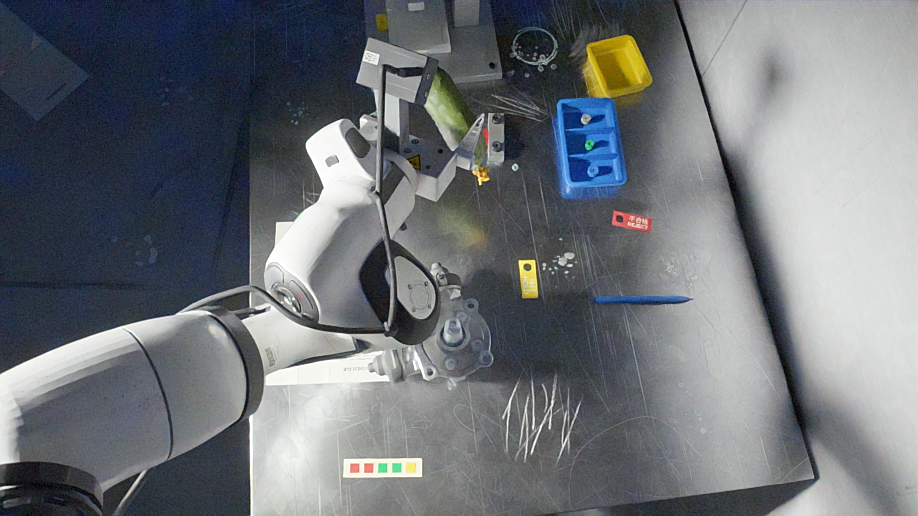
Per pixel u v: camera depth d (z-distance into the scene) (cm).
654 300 86.6
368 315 60.7
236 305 175.8
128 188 188.8
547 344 85.5
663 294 87.9
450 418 82.1
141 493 158.6
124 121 197.0
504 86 100.0
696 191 93.4
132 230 184.0
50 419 39.9
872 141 63.9
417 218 92.1
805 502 83.8
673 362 84.5
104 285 178.1
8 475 36.8
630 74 100.5
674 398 82.9
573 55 102.0
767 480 79.2
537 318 86.8
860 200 66.7
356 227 60.4
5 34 209.0
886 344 65.1
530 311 87.1
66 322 174.3
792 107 77.2
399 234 91.2
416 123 97.7
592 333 86.0
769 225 85.7
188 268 179.7
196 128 195.9
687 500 128.3
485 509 78.2
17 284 178.3
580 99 96.5
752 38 84.5
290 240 58.5
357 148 63.8
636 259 89.7
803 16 72.8
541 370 84.3
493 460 80.3
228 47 206.7
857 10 63.7
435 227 91.6
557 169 94.8
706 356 84.8
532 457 80.4
